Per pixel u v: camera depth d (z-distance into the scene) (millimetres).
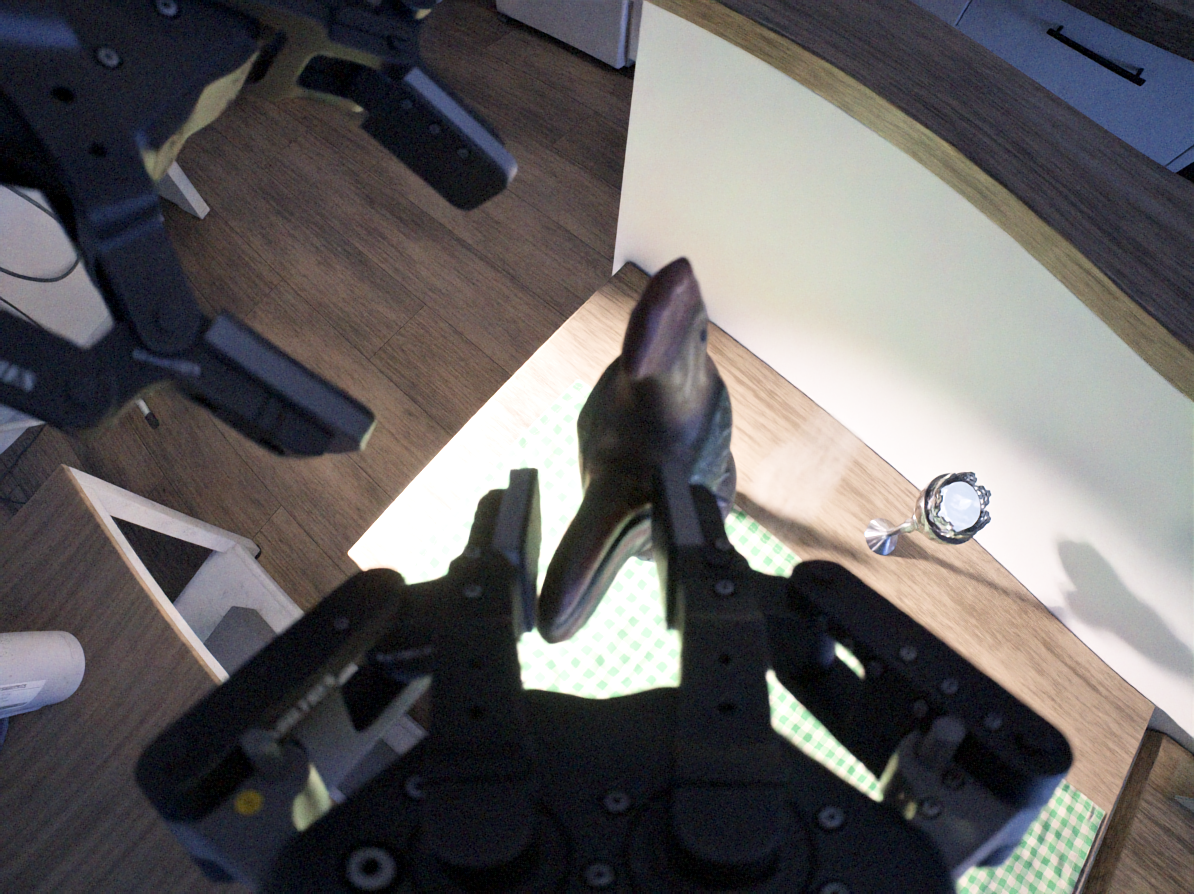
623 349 121
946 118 308
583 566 134
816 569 107
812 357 577
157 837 558
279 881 55
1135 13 784
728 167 457
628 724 80
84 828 556
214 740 71
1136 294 279
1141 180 308
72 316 1331
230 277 1546
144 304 84
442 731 72
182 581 1292
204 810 66
